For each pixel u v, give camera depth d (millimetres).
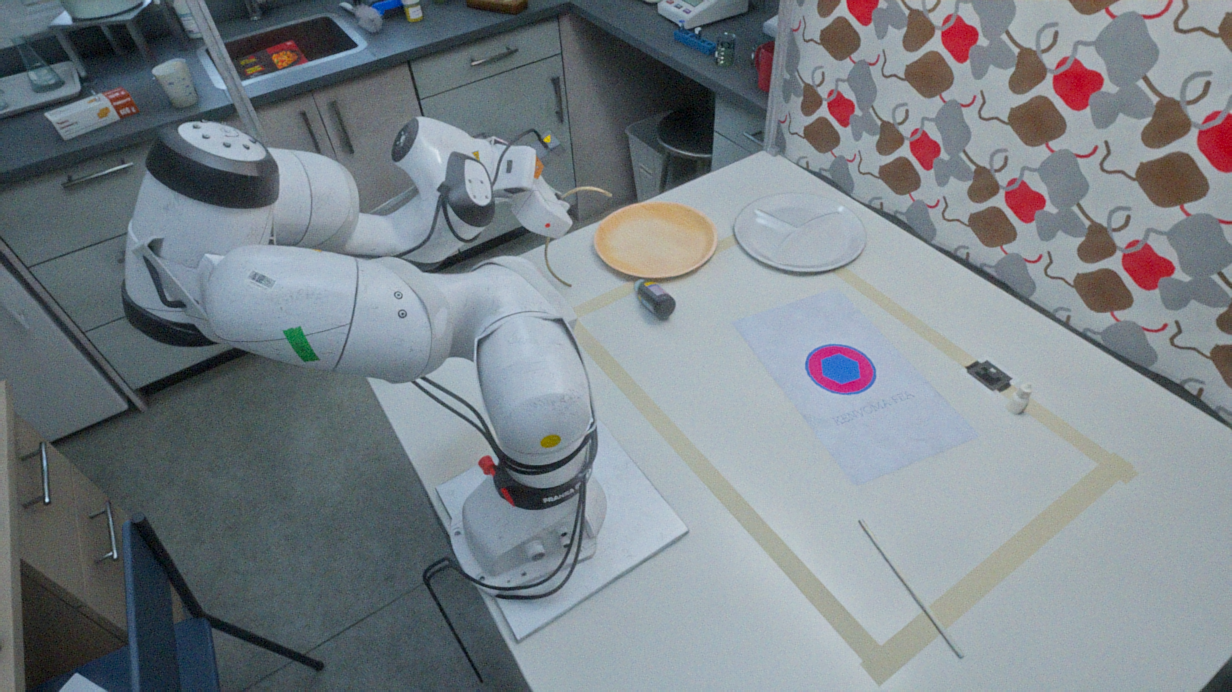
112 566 1501
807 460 1034
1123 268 1077
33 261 1858
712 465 1037
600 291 1324
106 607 1386
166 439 2211
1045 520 945
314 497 2027
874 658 833
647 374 1171
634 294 1313
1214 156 916
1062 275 1171
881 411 1087
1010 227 1220
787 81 1524
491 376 676
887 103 1315
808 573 912
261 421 2240
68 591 1279
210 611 1802
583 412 671
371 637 1731
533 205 1071
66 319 1990
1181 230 985
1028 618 856
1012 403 1062
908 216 1405
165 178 570
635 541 947
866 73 1336
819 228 1413
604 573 917
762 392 1129
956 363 1148
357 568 1863
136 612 981
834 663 832
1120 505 954
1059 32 1012
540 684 835
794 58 1474
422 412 1141
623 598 903
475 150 1009
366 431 2187
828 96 1439
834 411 1093
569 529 910
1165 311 1051
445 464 1066
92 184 1829
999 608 866
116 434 2237
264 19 2266
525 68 2334
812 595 891
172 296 606
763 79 1708
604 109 2618
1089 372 1119
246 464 2124
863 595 888
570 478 857
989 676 812
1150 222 1016
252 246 595
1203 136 917
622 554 934
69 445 2217
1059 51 1023
